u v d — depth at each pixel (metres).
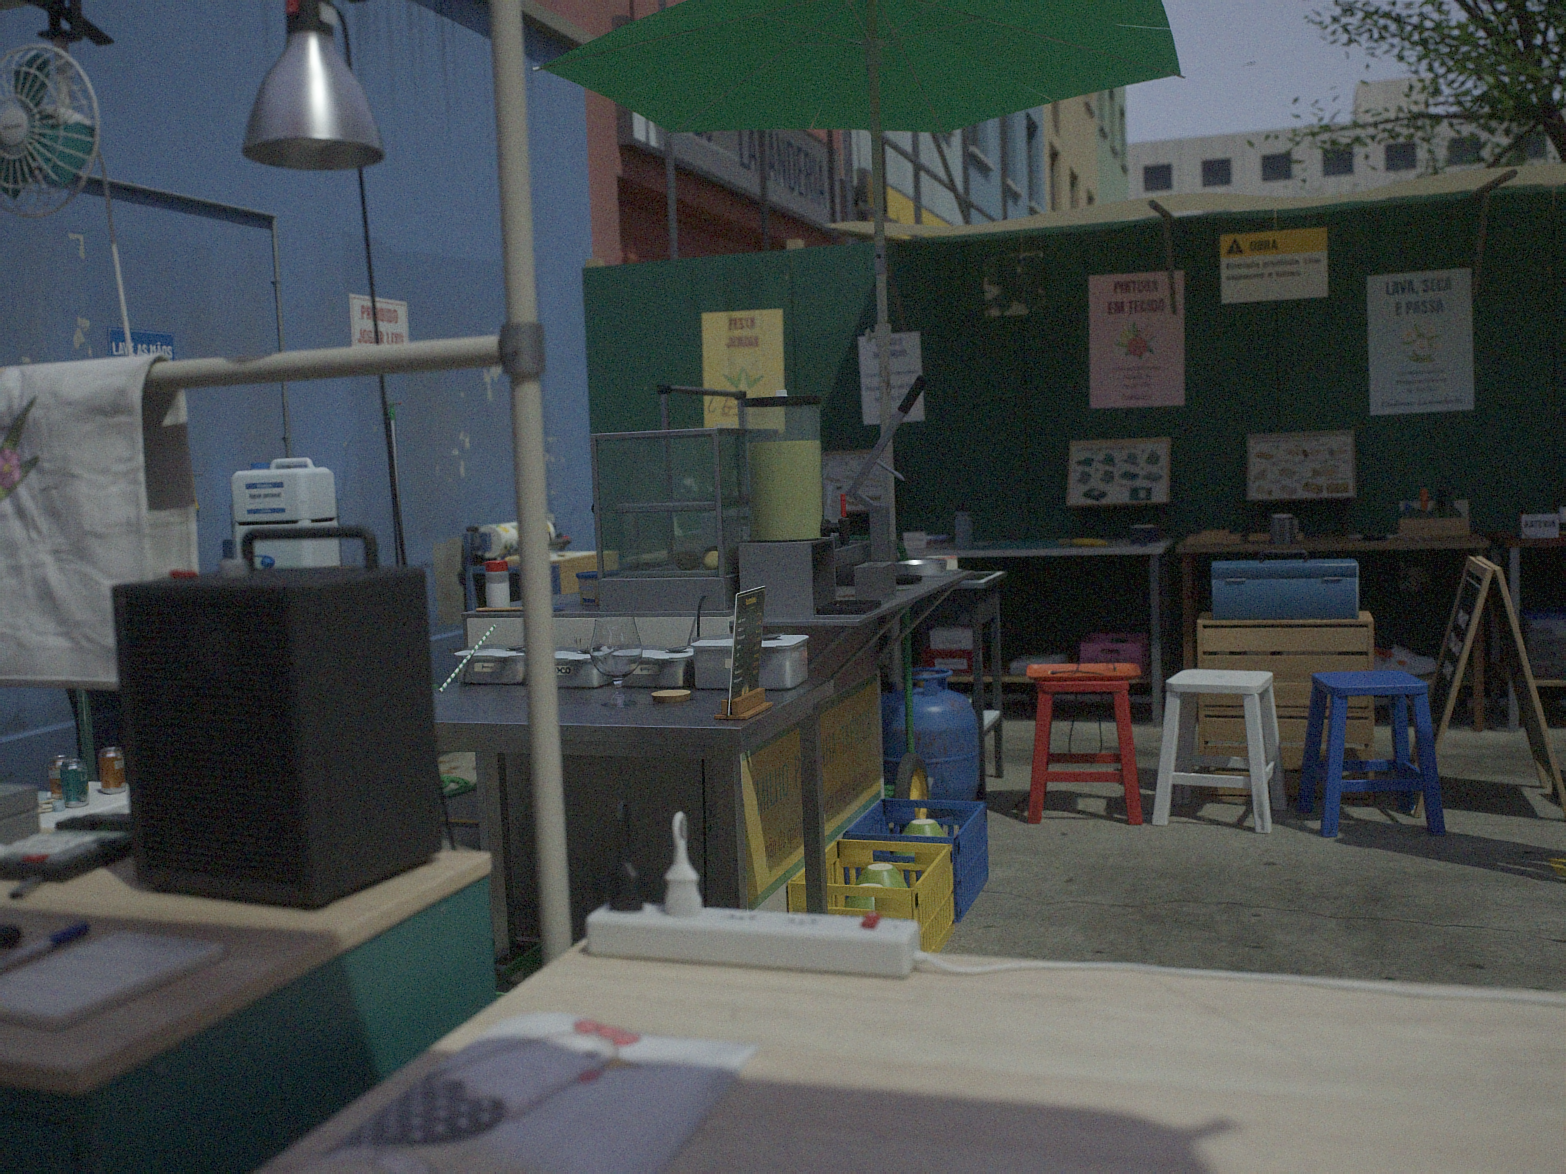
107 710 4.524
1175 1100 1.007
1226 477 6.731
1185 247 6.689
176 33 4.824
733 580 3.182
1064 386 6.922
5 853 1.332
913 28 4.325
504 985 3.259
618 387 7.639
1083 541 6.413
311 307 5.505
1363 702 4.810
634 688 2.977
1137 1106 1.001
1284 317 6.584
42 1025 0.949
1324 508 6.610
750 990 1.255
